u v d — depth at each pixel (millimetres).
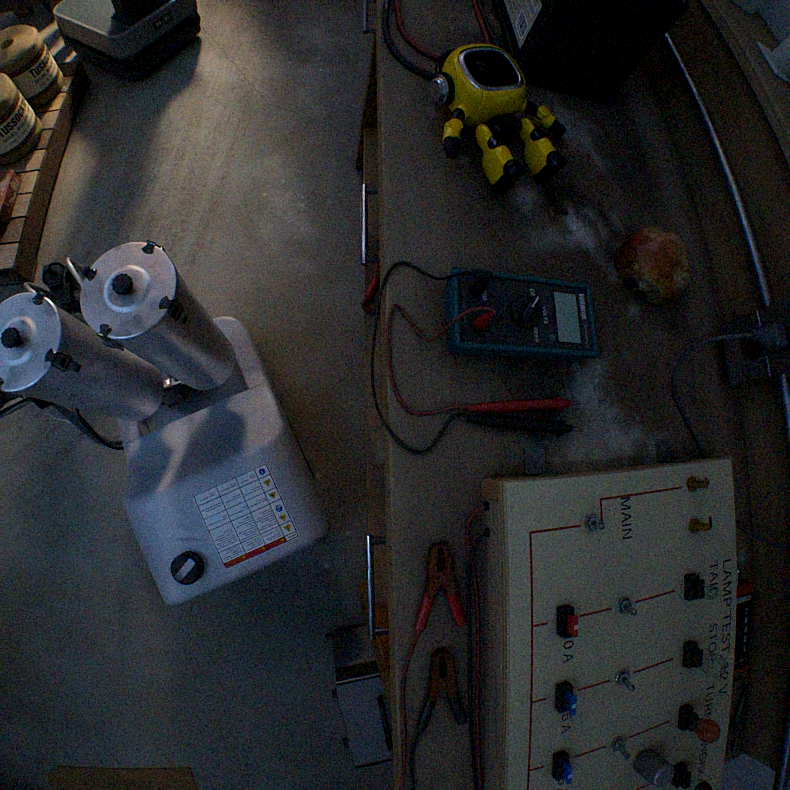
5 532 1001
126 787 899
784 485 395
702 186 509
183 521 805
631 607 316
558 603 322
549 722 299
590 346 400
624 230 484
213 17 1514
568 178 484
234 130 1405
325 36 1584
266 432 913
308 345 1295
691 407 450
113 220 1256
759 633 396
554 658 312
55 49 1348
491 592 349
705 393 459
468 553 370
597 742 301
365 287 1131
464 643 352
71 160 1268
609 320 449
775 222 400
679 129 535
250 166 1385
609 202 489
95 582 1034
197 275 1274
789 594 367
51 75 1109
